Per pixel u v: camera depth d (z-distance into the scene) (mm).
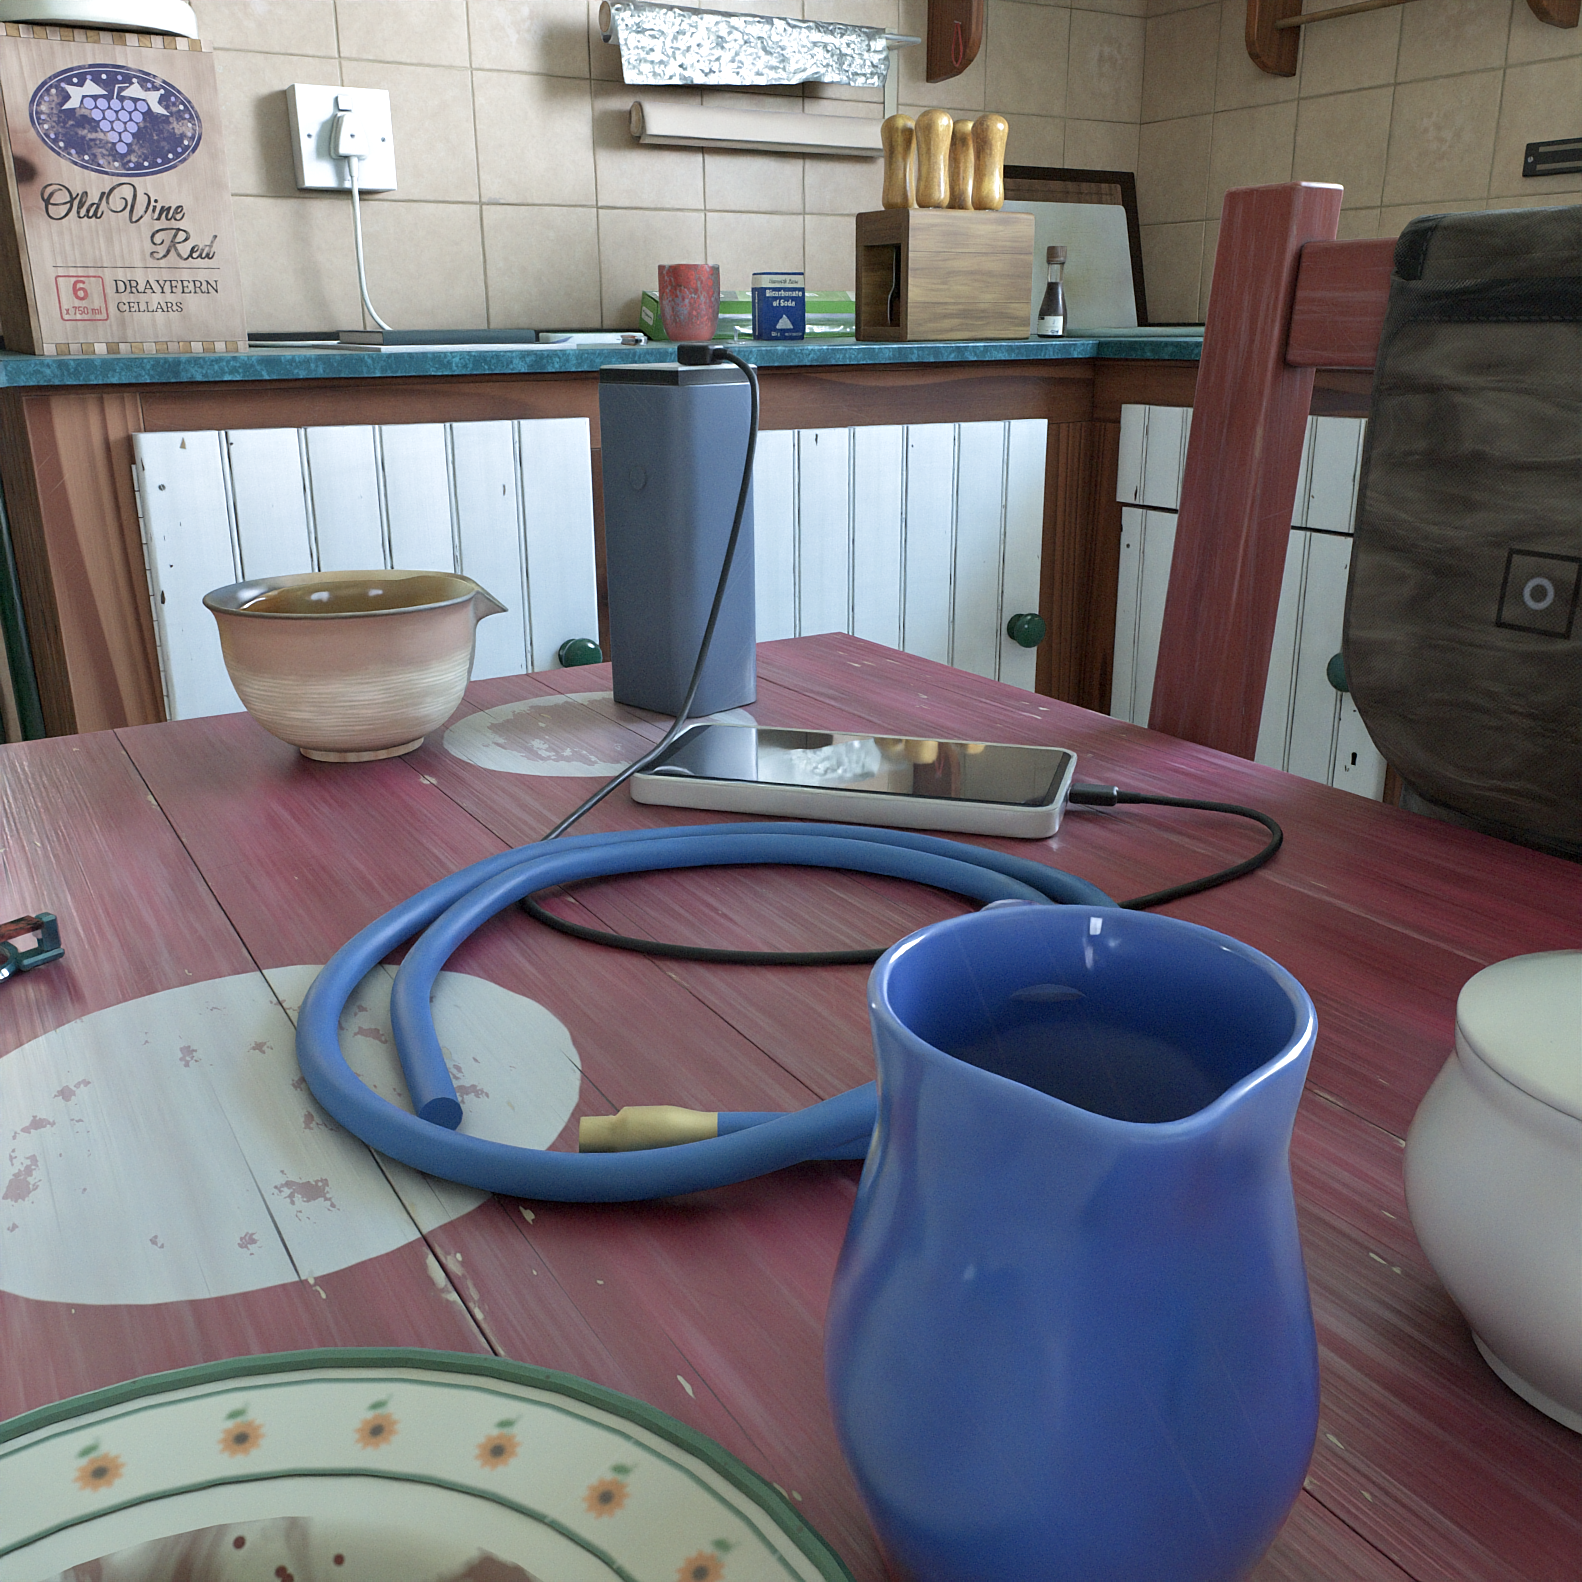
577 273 2077
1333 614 1663
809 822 575
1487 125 2001
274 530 1435
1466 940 463
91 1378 275
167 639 1410
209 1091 378
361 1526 223
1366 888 505
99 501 1365
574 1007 422
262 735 701
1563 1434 259
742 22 2004
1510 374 521
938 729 703
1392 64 2106
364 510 1475
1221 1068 221
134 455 1371
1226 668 677
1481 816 566
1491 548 535
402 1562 220
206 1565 220
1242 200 646
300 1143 354
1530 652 526
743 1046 399
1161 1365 186
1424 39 2058
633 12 1922
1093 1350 185
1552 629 518
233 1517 224
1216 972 220
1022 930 231
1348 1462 253
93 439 1349
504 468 1540
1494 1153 251
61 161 1381
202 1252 312
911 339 1816
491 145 1968
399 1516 224
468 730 707
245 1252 312
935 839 524
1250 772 634
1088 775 631
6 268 1521
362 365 1421
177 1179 339
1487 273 548
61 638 1387
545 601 1604
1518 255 537
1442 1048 395
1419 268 571
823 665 834
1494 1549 235
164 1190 335
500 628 1585
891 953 215
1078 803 582
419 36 1885
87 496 1359
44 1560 216
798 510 1724
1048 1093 242
